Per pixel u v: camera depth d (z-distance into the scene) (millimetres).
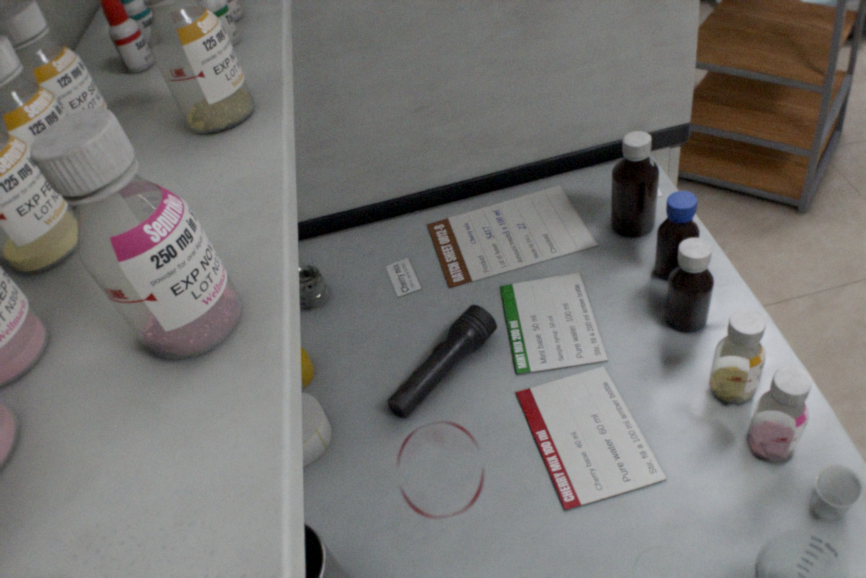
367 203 1024
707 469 648
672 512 627
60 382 303
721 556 589
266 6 583
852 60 2065
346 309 906
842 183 2119
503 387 764
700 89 2192
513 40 875
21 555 242
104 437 275
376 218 1046
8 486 267
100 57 586
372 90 896
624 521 630
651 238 882
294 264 345
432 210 1020
